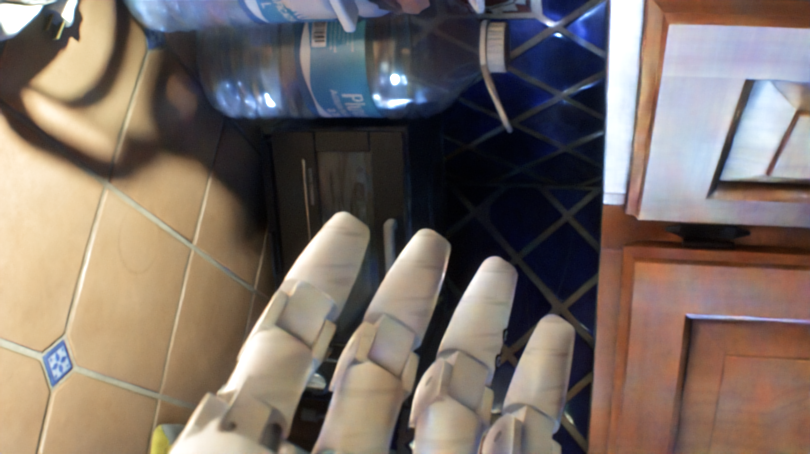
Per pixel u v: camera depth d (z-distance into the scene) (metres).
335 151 0.891
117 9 0.640
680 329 0.595
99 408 0.642
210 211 0.831
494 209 1.293
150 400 0.724
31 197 0.550
